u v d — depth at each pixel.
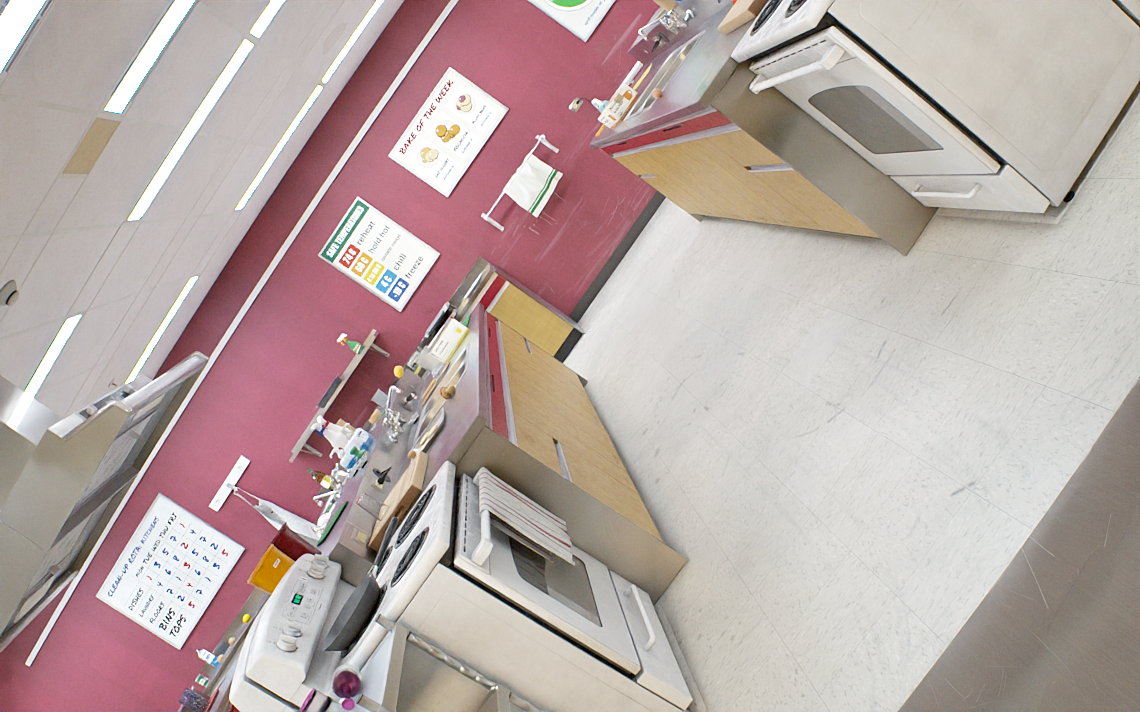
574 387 5.838
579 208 8.269
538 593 2.674
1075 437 2.016
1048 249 2.550
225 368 8.155
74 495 2.414
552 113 8.127
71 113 3.376
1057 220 2.592
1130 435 0.585
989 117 2.519
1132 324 2.055
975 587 2.020
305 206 8.028
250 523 8.375
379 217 8.095
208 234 6.739
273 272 8.080
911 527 2.368
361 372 8.283
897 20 2.455
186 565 8.359
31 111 3.062
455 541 2.700
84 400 6.239
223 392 8.183
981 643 0.595
